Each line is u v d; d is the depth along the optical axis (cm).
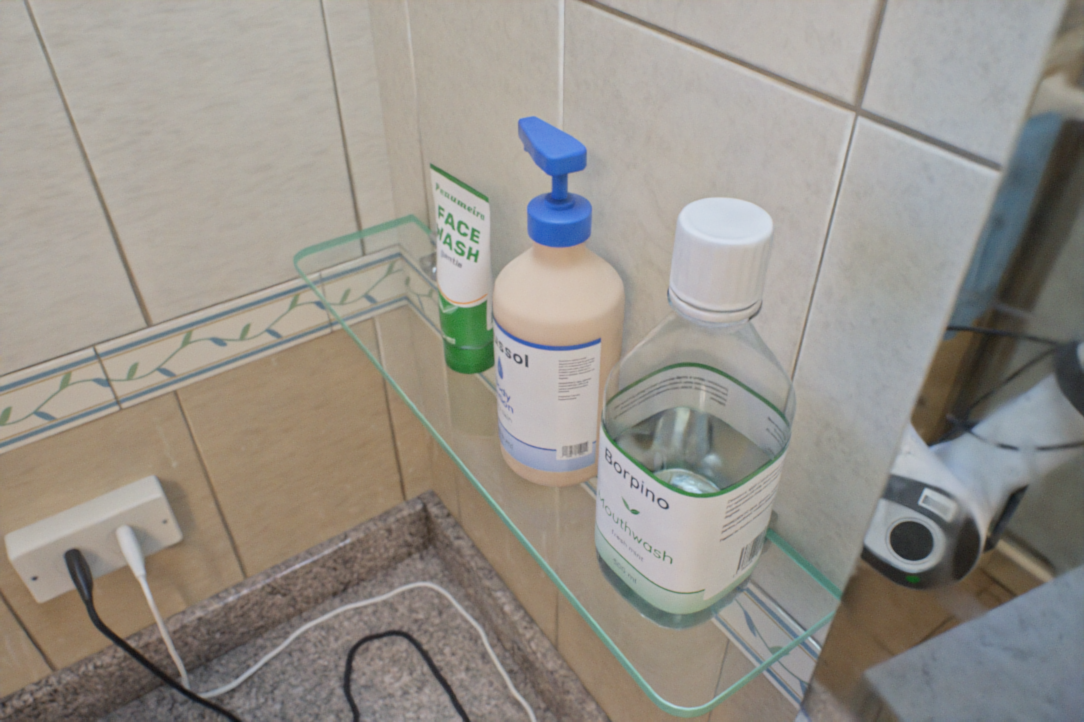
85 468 75.5
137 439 77.1
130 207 65.7
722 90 38.7
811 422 41.9
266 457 87.2
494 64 54.9
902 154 32.0
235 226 71.6
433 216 72.8
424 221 75.0
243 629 96.0
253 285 75.6
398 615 100.6
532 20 49.4
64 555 75.1
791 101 35.6
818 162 35.6
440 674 94.0
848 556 43.3
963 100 29.3
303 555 97.1
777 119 36.6
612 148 47.5
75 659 86.5
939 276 32.6
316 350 83.6
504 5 51.3
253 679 94.1
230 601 92.5
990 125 28.8
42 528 74.8
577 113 49.1
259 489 88.9
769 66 35.9
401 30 64.7
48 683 84.6
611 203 49.5
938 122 30.3
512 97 54.5
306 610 100.8
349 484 96.5
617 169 47.8
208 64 63.5
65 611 82.6
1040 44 26.5
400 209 78.9
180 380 76.3
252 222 72.4
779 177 37.8
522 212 59.1
